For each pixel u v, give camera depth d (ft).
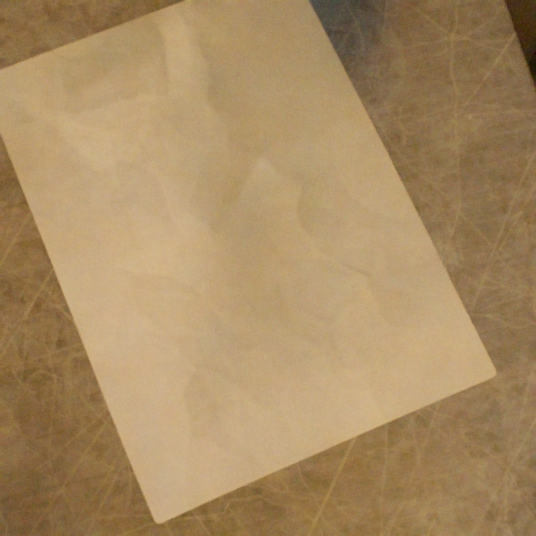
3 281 1.479
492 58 1.583
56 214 1.506
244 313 1.465
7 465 1.406
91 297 1.471
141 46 1.583
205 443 1.413
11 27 1.594
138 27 1.592
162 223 1.502
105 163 1.529
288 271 1.483
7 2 1.606
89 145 1.537
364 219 1.506
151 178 1.522
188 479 1.400
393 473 1.405
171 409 1.426
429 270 1.485
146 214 1.507
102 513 1.388
